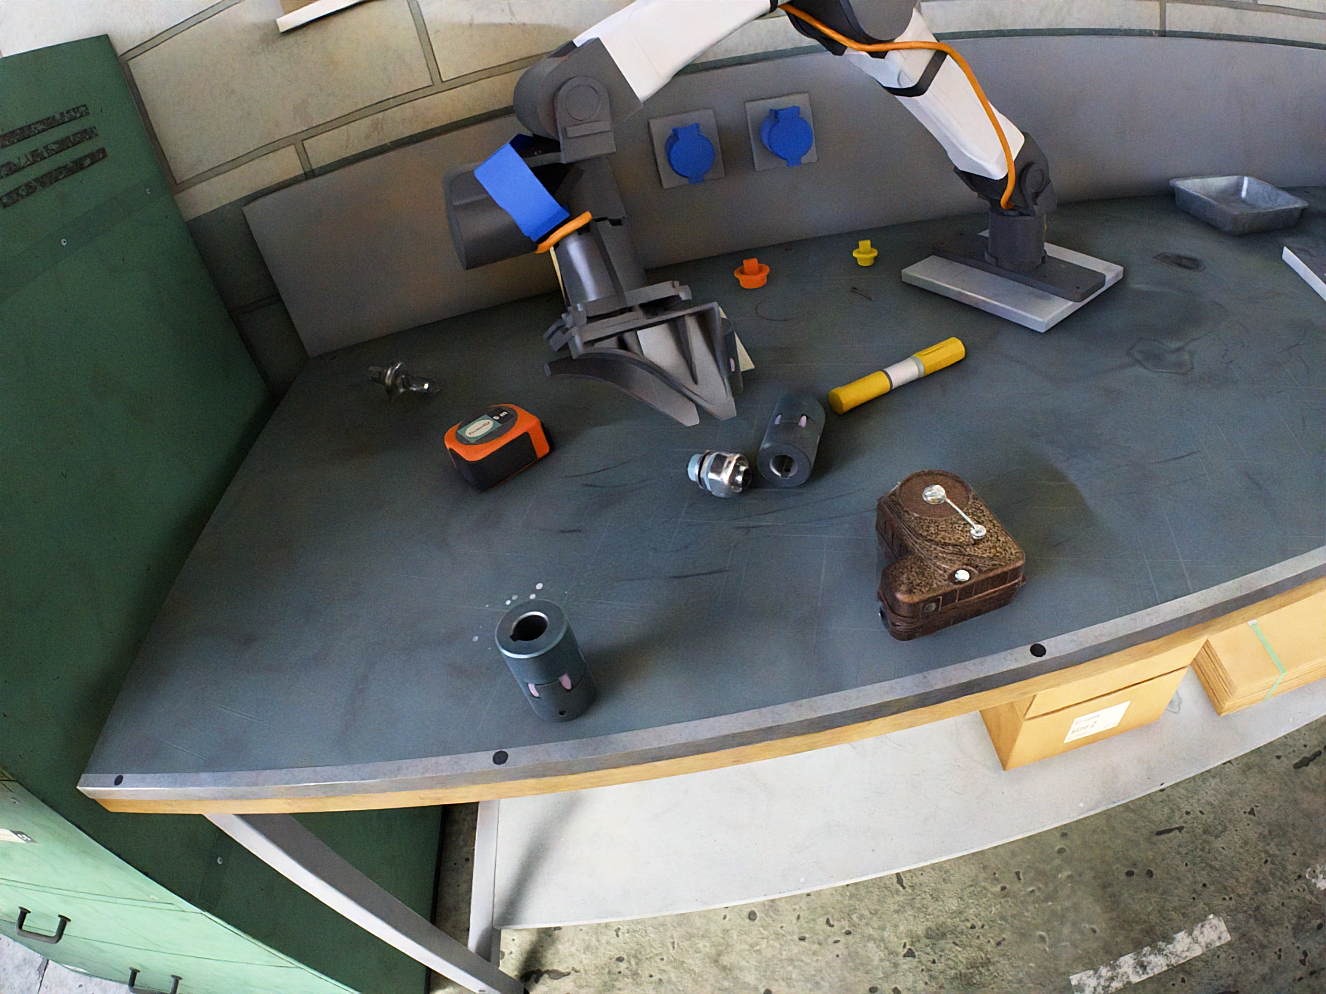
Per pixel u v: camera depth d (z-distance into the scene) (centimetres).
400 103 76.7
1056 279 63.9
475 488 60.4
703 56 75.8
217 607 55.1
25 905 69.6
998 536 38.4
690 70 76.9
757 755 39.1
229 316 90.9
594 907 96.1
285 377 98.8
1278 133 76.4
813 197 85.6
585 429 63.9
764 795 105.5
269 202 80.6
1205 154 79.9
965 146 56.7
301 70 72.4
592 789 112.6
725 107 78.1
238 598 55.4
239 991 88.4
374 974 86.9
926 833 93.8
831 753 108.5
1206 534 38.7
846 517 48.2
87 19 62.6
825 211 86.9
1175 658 83.2
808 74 75.7
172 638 53.0
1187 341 55.4
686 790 109.1
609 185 46.9
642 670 41.9
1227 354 52.6
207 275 86.3
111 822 52.2
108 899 60.7
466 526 56.5
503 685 43.1
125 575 63.4
